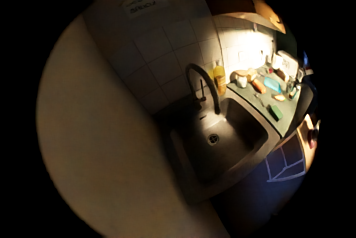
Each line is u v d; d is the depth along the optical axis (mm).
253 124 429
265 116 365
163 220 120
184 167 421
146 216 101
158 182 250
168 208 180
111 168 130
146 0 136
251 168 264
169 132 567
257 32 329
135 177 178
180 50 387
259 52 495
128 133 266
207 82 258
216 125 700
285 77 339
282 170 400
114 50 275
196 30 324
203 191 293
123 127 256
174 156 456
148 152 322
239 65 556
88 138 112
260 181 594
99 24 131
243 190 651
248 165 281
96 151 117
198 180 490
